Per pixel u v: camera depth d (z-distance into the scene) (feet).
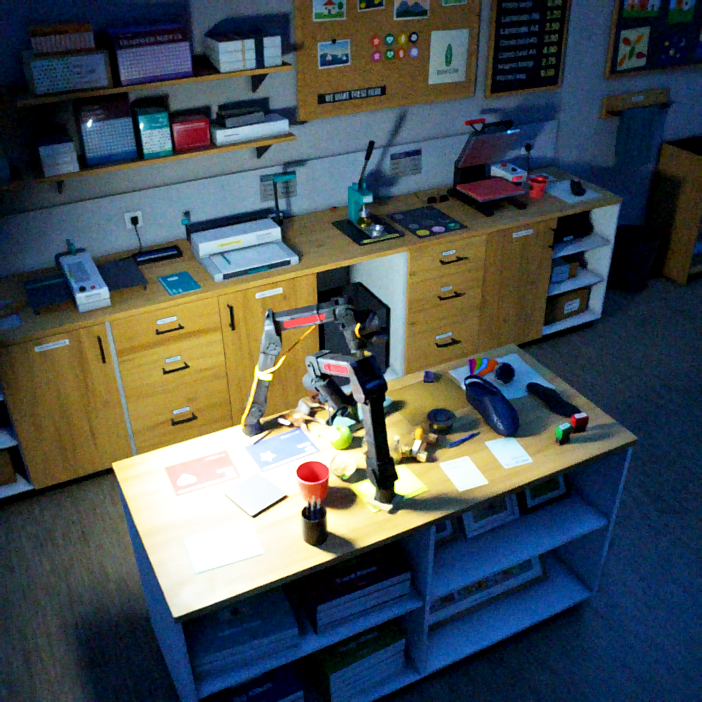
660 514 11.660
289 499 7.810
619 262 17.532
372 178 14.375
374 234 13.038
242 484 7.936
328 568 8.147
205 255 12.303
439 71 13.876
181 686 8.025
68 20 10.596
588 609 10.190
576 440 8.538
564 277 15.566
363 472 8.143
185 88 12.068
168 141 11.592
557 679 9.305
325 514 7.298
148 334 11.449
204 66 11.872
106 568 10.895
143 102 11.878
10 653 9.676
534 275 14.537
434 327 14.011
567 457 8.297
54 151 10.893
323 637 7.950
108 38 10.880
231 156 12.971
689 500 11.903
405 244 12.933
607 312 16.915
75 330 10.886
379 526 7.477
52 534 11.458
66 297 11.201
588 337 16.038
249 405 8.312
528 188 15.105
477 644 9.351
